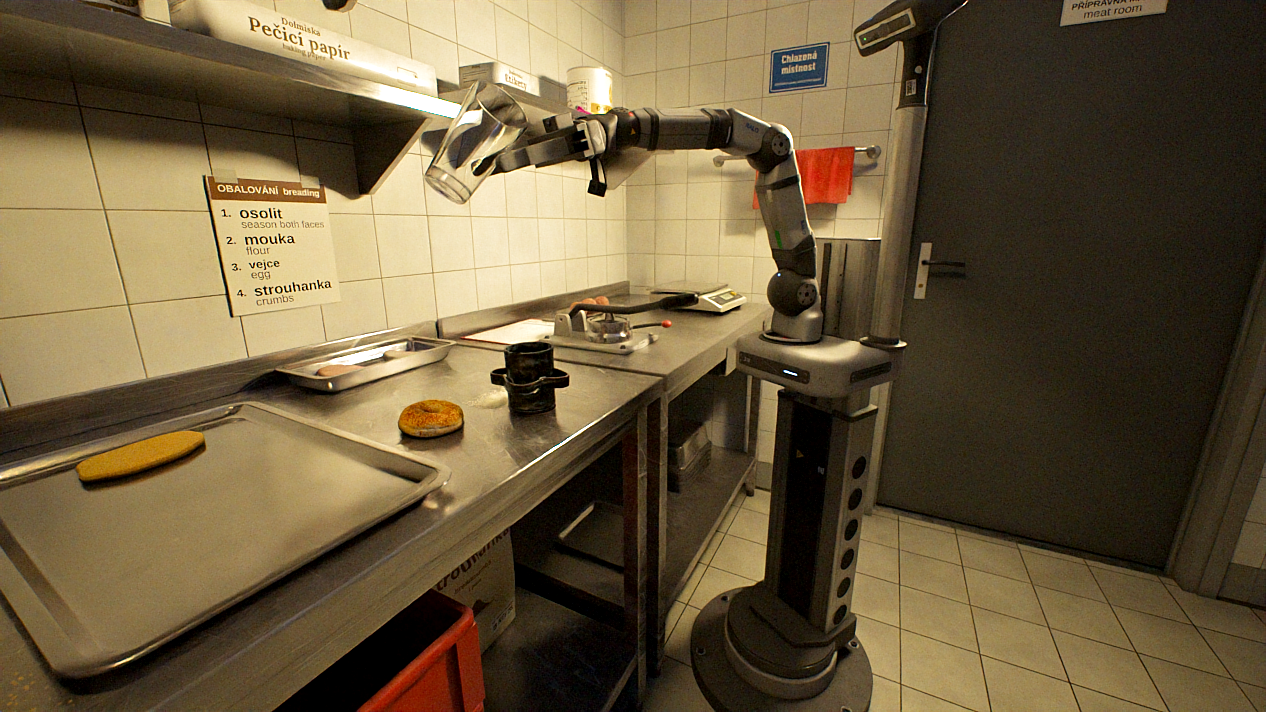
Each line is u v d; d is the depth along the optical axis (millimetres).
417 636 816
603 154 800
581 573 1367
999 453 1792
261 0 880
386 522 501
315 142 994
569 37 1692
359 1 1038
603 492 1787
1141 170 1449
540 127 1430
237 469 600
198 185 831
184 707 315
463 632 716
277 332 971
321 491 551
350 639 454
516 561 1415
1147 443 1581
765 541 1815
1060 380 1657
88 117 704
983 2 1536
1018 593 1544
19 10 465
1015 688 1220
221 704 335
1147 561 1648
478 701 765
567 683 1033
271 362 937
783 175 916
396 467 597
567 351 1194
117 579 408
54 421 686
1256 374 1355
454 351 1193
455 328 1341
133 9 606
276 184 935
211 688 329
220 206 859
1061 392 1663
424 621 794
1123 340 1555
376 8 1073
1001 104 1571
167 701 308
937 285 1770
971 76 1592
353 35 1036
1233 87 1321
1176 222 1437
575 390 909
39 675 321
